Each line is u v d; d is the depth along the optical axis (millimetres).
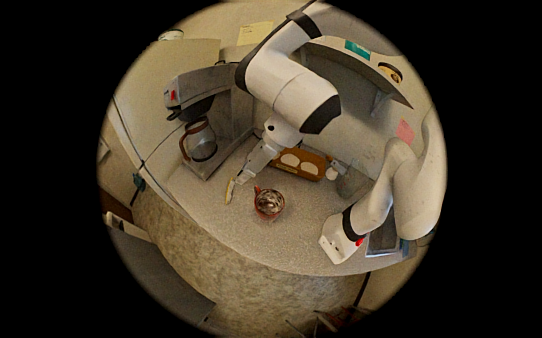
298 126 135
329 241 287
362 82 220
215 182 421
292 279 721
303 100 103
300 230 336
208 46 169
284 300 478
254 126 705
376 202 152
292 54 277
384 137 325
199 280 487
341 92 334
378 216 136
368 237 281
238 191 410
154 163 295
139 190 890
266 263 253
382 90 156
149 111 153
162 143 319
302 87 96
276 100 121
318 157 510
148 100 114
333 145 558
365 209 175
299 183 460
